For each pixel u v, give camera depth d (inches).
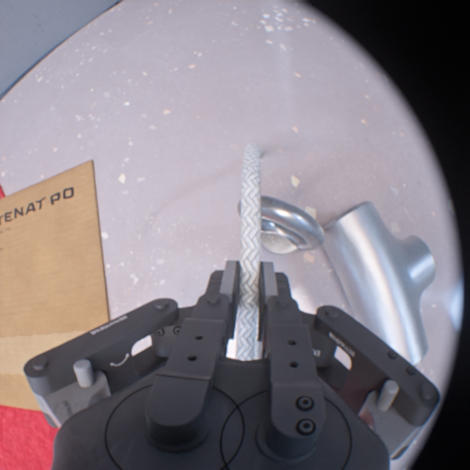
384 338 5.88
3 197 15.26
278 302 3.84
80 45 13.88
